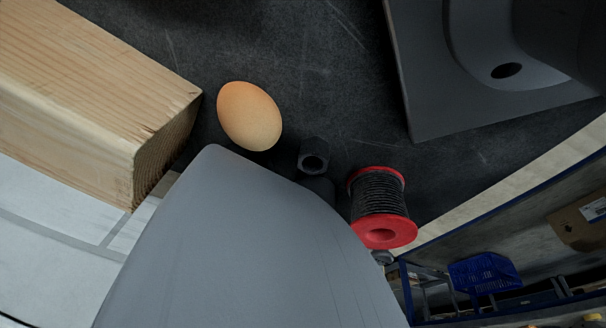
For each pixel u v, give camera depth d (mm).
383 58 128
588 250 991
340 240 68
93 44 126
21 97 88
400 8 98
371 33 120
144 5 127
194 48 144
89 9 132
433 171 188
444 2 90
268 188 64
